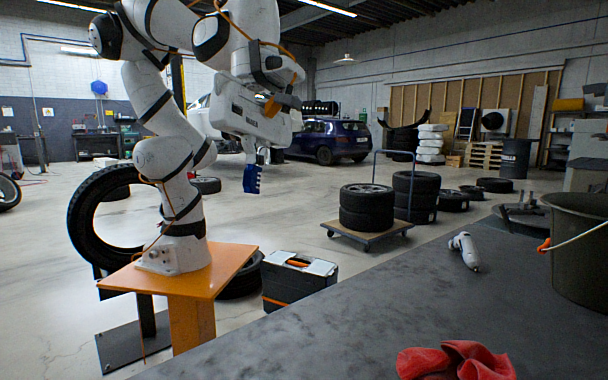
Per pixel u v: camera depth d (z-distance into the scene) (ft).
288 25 34.869
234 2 1.770
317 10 31.038
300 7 33.773
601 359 1.903
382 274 2.953
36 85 31.113
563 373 1.797
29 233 12.275
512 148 23.486
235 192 19.319
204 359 1.900
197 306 3.045
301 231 12.524
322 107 42.775
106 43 2.483
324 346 2.010
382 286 2.739
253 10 1.712
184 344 3.163
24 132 31.114
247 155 1.751
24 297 7.835
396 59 39.917
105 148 35.667
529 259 3.276
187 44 2.368
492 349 1.985
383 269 3.052
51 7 30.884
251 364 1.861
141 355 5.850
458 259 3.274
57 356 5.877
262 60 1.674
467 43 33.097
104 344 6.137
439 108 36.273
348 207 10.926
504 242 3.733
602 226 2.141
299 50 50.271
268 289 6.949
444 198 15.107
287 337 2.093
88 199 5.136
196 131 2.972
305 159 35.824
